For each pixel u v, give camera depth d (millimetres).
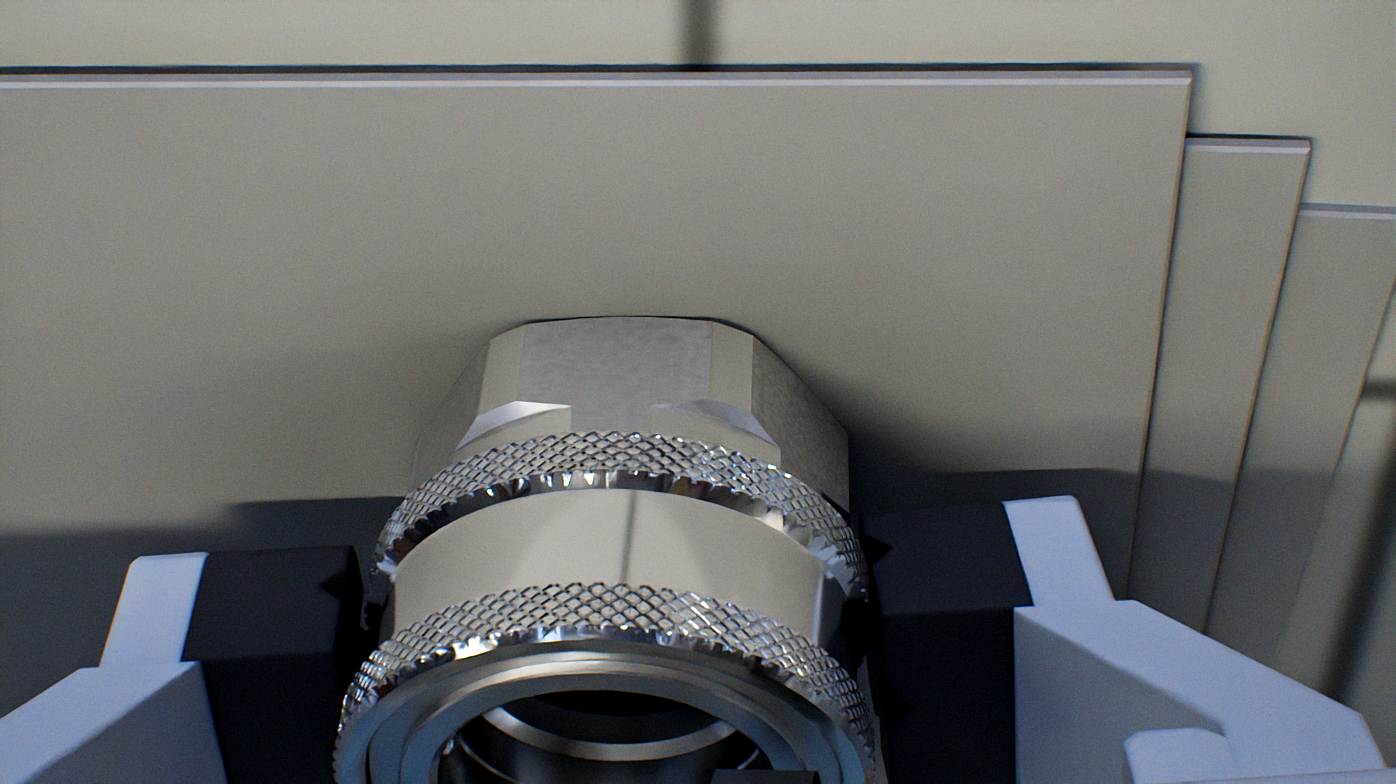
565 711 177
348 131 169
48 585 201
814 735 158
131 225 175
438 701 157
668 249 175
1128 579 199
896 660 171
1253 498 195
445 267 177
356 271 178
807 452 178
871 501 192
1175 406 186
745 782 139
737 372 175
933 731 175
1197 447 189
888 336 180
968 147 169
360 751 159
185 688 168
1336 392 187
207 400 187
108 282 179
